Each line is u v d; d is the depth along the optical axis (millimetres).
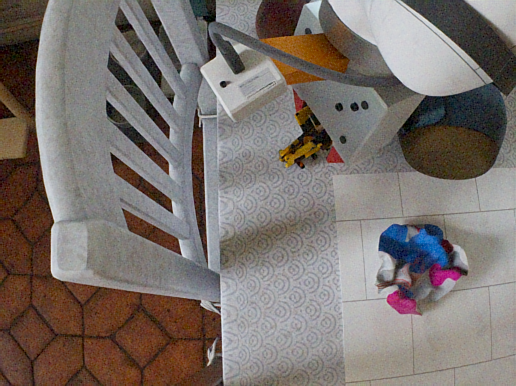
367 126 292
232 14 462
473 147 317
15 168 1269
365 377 359
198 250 551
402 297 364
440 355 360
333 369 364
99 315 1139
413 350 363
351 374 361
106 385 1087
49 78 264
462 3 152
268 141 421
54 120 256
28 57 1376
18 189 1247
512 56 163
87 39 309
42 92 261
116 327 1129
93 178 277
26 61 1374
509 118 418
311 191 407
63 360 1107
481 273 377
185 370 1091
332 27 251
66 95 265
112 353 1110
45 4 1229
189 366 1094
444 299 373
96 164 290
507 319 363
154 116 1285
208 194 740
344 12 236
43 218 1218
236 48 245
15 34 1343
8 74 1364
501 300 368
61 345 1119
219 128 427
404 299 358
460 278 377
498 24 153
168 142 527
